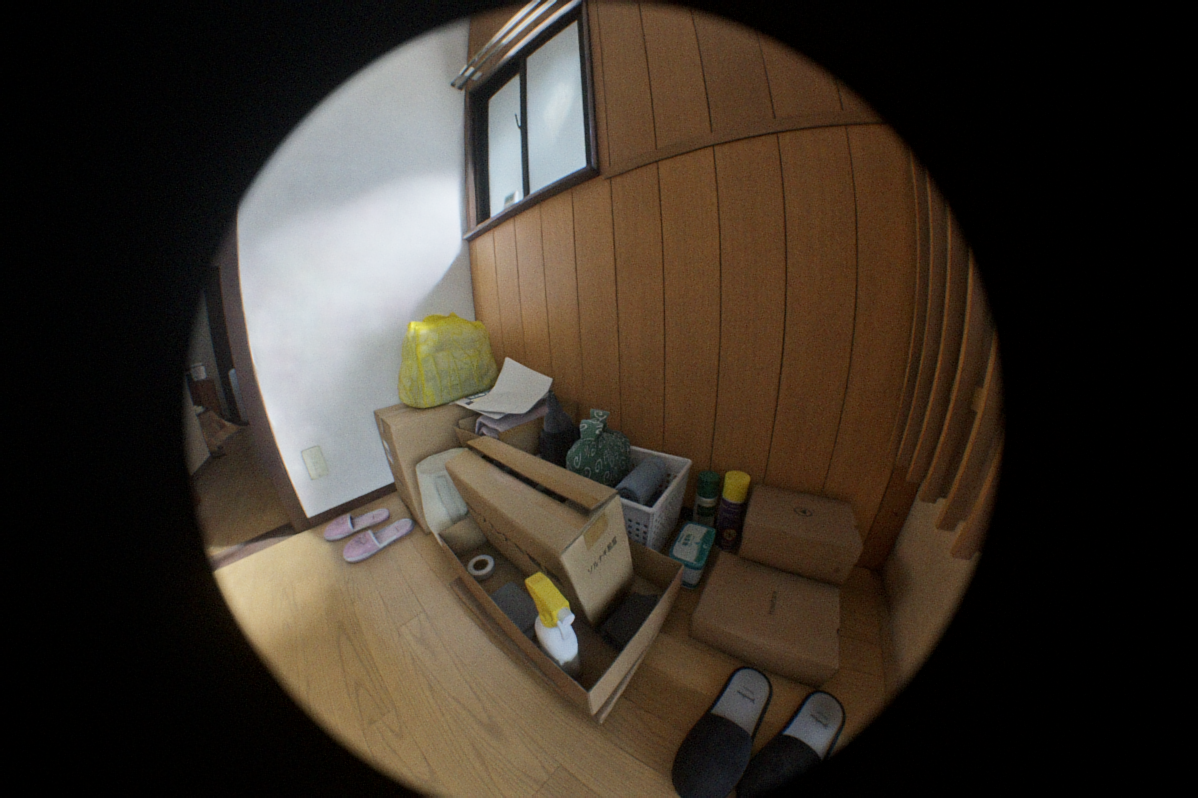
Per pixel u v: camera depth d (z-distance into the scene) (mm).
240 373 535
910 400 372
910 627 293
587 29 499
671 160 556
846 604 445
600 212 718
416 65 666
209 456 1197
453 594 581
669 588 440
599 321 832
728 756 229
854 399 479
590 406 951
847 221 390
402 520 826
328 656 366
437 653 432
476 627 501
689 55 415
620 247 717
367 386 905
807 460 573
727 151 477
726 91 416
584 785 235
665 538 726
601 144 642
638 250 689
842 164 352
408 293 974
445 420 803
